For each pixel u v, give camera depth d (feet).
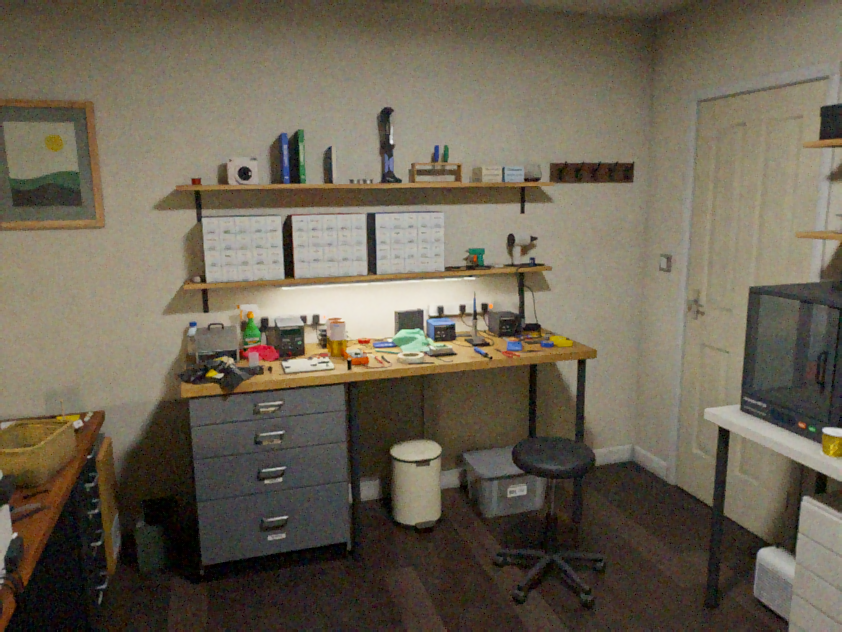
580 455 8.507
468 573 9.153
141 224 9.605
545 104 11.130
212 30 9.444
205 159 9.710
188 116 9.544
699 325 10.908
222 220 9.363
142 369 9.952
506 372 11.782
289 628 8.046
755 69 9.442
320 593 8.739
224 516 8.739
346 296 10.685
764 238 9.511
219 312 10.141
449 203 10.930
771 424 7.485
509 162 11.118
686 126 10.883
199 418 8.424
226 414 8.516
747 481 10.118
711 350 10.726
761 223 9.566
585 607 8.379
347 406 11.011
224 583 8.989
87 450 7.398
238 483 8.718
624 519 10.592
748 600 8.479
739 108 9.783
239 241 9.480
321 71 9.978
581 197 11.627
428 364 9.232
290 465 8.887
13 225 9.054
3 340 9.334
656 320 11.968
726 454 7.973
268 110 9.851
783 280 9.261
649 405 12.333
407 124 10.500
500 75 10.813
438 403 11.493
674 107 11.132
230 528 8.791
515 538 10.055
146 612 8.388
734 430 7.591
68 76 9.018
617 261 12.065
